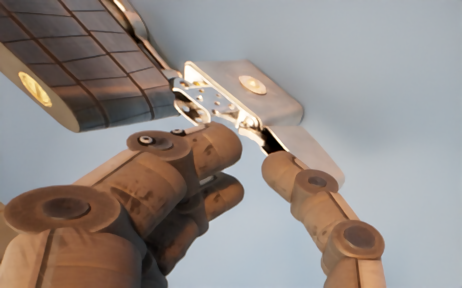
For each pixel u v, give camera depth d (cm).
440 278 17.4
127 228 5.4
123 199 5.4
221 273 31.3
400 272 18.6
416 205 14.6
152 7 13.5
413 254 17.0
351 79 11.7
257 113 11.2
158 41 14.6
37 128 26.3
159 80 14.0
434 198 13.8
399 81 11.0
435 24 9.5
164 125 18.6
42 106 12.1
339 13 10.4
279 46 12.1
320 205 8.3
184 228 7.9
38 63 11.0
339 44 11.1
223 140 7.6
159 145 6.5
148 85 13.6
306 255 21.9
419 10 9.5
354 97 12.2
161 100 14.1
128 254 5.1
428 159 12.6
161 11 13.4
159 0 13.2
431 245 15.9
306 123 14.0
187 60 14.6
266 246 23.4
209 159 7.4
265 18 11.6
